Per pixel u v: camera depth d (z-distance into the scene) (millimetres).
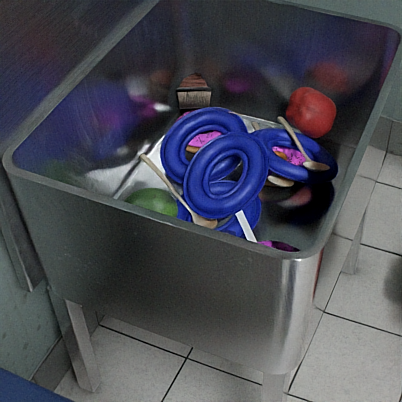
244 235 1085
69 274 978
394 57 999
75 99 998
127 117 1153
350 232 1000
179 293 881
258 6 1147
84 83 1009
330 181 1175
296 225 1109
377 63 1112
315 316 903
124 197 1177
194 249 800
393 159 1663
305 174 1107
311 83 1197
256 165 1100
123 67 1100
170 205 1072
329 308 1366
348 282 1409
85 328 1154
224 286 825
